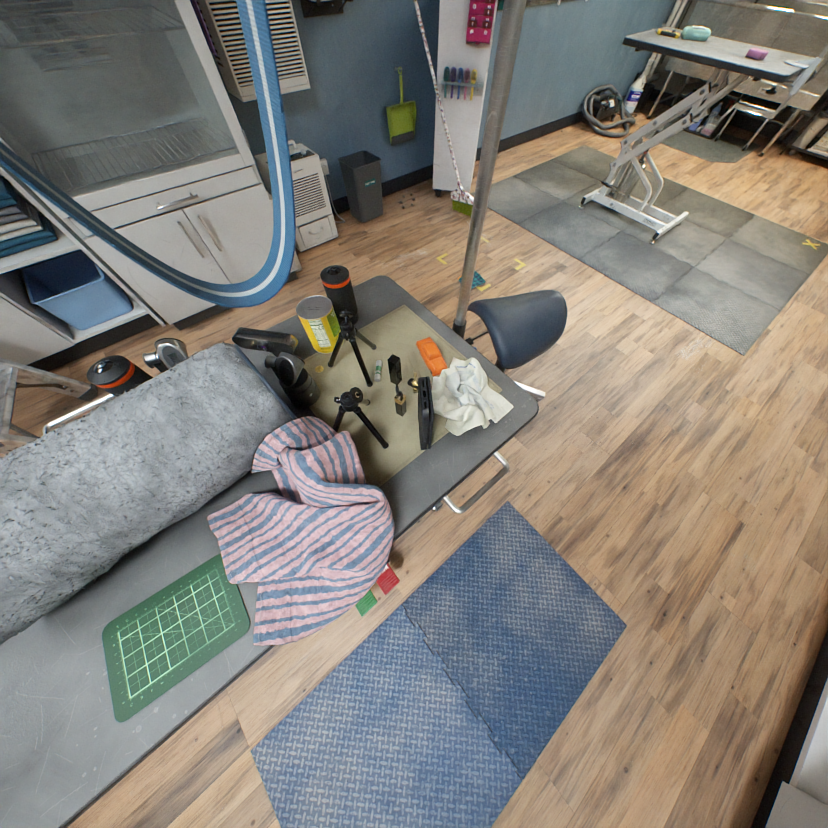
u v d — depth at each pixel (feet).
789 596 3.655
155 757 2.859
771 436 4.755
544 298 3.400
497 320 3.242
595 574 3.724
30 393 4.825
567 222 7.690
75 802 1.096
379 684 3.136
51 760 1.147
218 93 3.749
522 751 2.915
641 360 5.479
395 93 6.671
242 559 1.459
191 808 2.708
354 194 6.983
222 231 4.784
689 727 3.052
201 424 1.253
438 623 3.409
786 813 2.483
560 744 2.969
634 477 4.363
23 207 3.980
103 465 1.124
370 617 3.449
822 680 3.165
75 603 1.396
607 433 4.712
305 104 5.805
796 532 4.032
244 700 3.074
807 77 4.933
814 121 9.514
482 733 2.971
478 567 3.702
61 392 4.480
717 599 3.621
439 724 2.996
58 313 4.636
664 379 5.273
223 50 4.335
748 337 5.790
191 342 5.438
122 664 1.286
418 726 2.985
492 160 1.370
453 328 2.348
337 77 5.837
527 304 3.373
